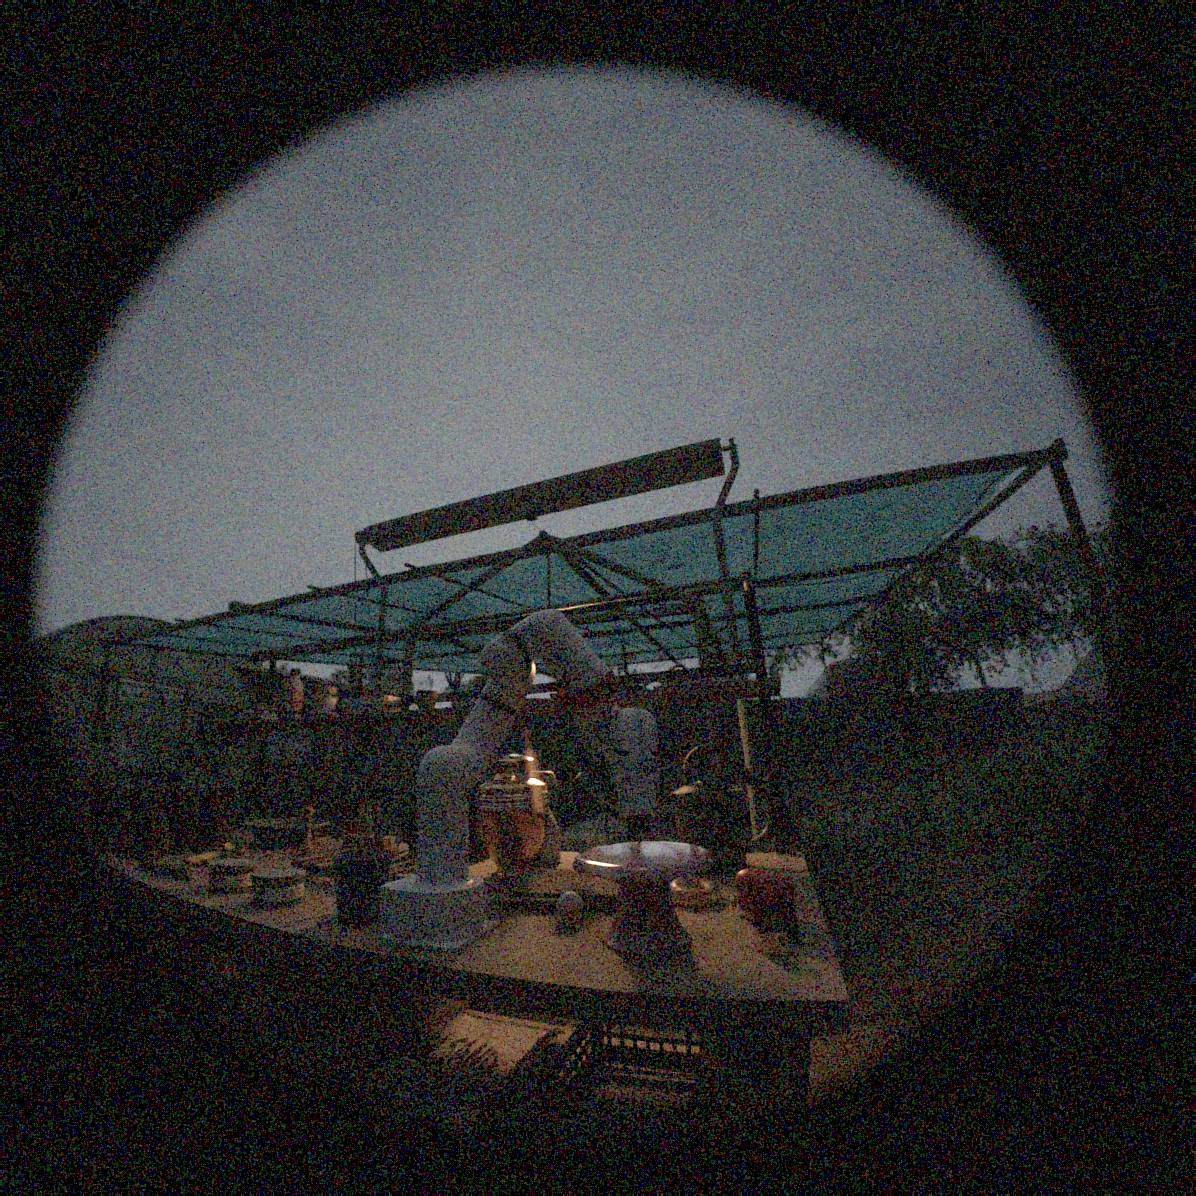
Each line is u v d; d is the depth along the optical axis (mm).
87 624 4751
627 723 732
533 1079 892
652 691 1112
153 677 5451
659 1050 931
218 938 946
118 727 6744
